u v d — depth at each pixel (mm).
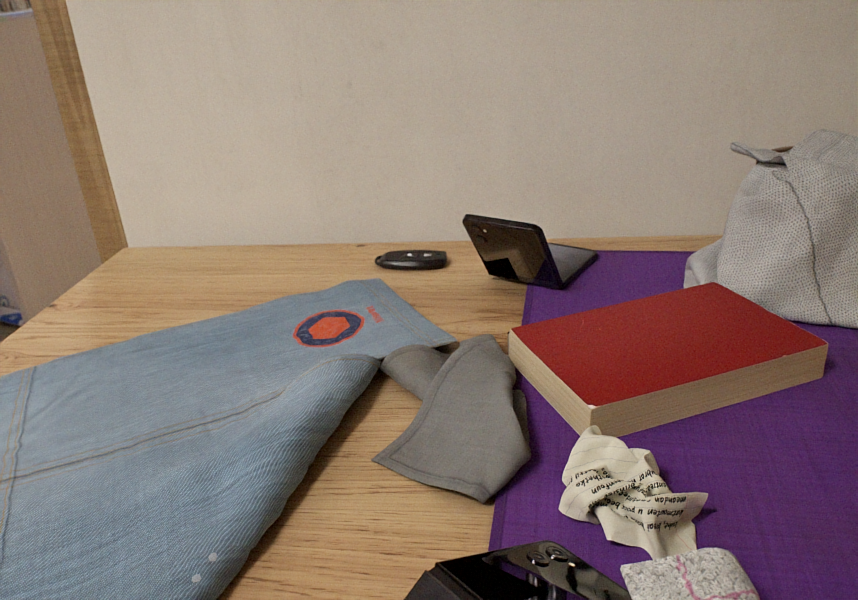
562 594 295
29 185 2116
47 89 2124
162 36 719
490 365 467
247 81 729
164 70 734
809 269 528
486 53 691
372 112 728
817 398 448
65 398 509
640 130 706
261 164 766
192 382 515
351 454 432
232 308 633
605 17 665
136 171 786
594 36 673
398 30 691
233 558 347
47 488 419
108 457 442
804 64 662
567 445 422
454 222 769
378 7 684
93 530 381
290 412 428
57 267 2239
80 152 784
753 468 393
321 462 427
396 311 591
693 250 682
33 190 2130
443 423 439
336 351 539
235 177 776
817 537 344
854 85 665
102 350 572
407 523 376
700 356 453
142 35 721
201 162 773
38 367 554
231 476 391
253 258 741
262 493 375
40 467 438
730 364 443
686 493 348
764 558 335
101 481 421
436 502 389
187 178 783
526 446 397
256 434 410
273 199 782
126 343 580
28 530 387
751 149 573
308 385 456
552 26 674
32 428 477
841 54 655
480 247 611
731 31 658
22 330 622
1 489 421
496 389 434
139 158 779
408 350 502
